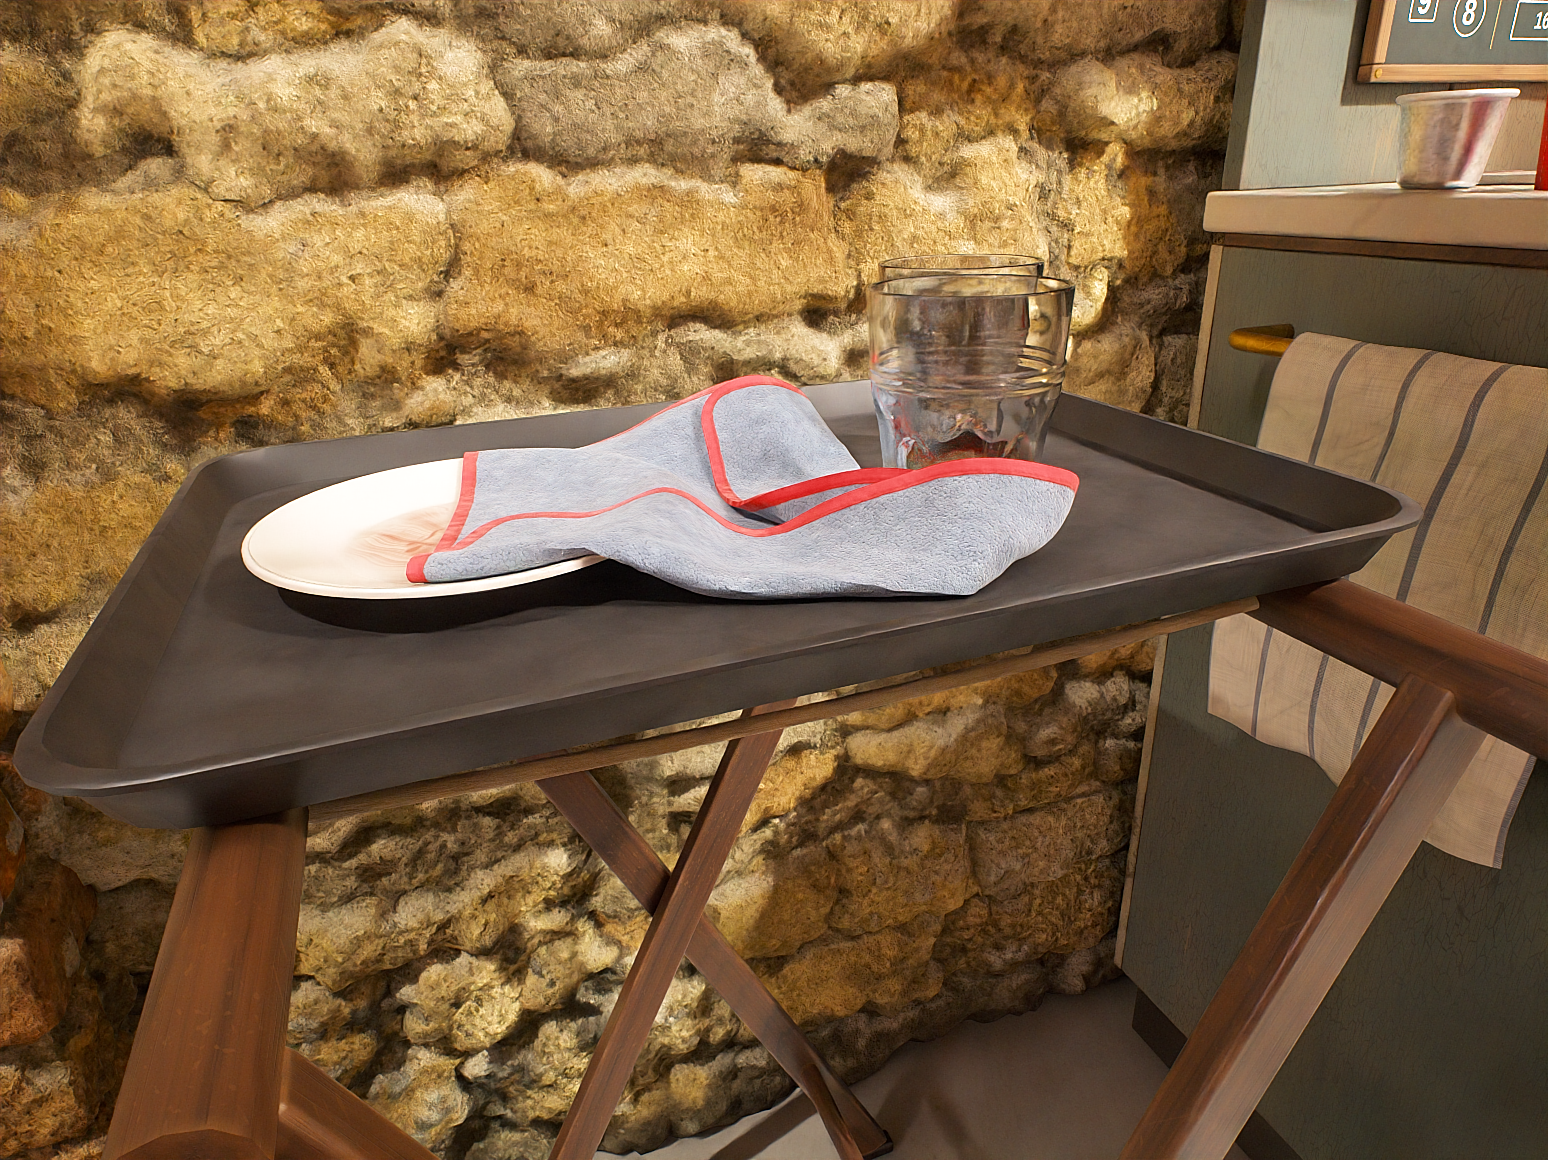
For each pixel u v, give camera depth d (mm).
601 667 306
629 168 666
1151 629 364
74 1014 656
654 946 755
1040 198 791
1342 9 738
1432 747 315
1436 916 708
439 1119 880
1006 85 745
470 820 807
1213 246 795
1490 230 580
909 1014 1078
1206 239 855
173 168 577
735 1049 1002
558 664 309
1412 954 732
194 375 600
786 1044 878
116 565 639
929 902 1006
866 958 1007
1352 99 771
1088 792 1058
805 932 964
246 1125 172
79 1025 653
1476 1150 709
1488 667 304
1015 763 990
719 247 693
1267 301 755
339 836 757
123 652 299
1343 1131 824
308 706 289
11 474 599
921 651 296
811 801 940
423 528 412
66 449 613
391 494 441
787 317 744
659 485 410
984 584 347
